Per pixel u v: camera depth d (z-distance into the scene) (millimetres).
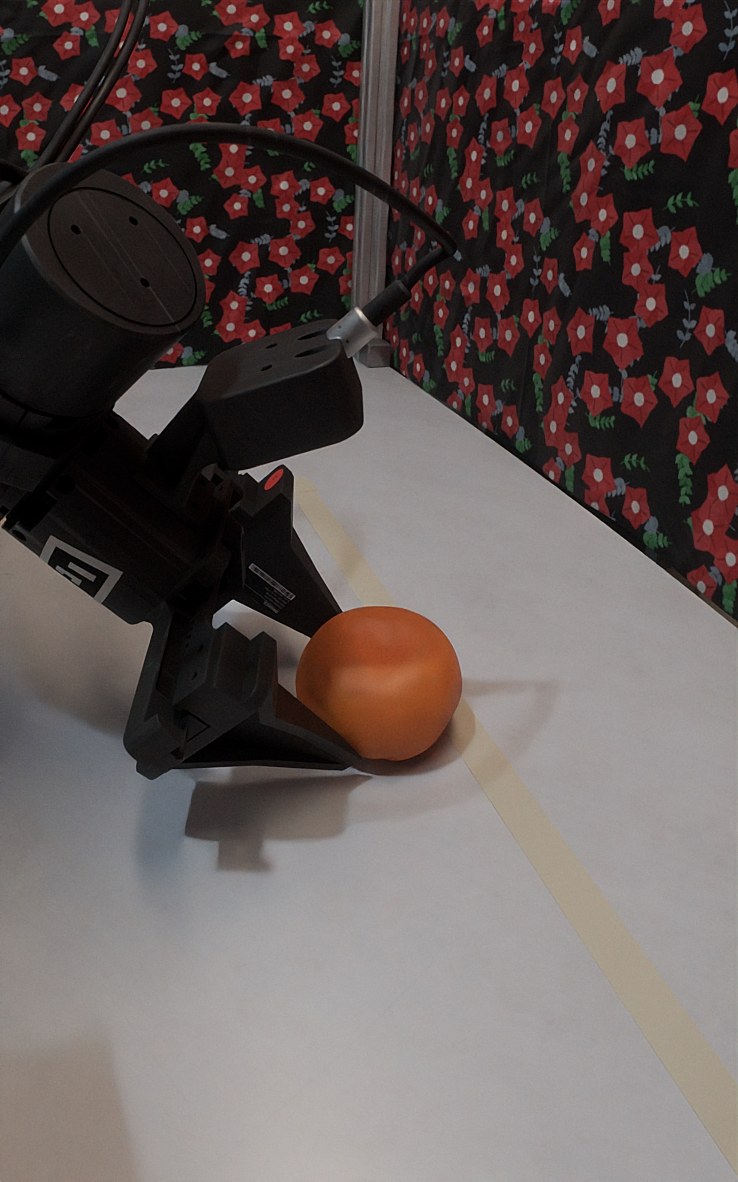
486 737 321
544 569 450
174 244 205
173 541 246
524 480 567
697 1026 201
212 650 224
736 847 265
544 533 492
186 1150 167
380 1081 189
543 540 483
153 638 246
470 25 553
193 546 250
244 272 784
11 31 576
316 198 767
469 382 678
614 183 440
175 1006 206
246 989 213
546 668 365
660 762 308
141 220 198
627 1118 177
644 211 425
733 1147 166
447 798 289
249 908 240
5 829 259
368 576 434
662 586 438
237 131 138
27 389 190
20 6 568
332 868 257
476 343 655
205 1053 193
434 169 658
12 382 188
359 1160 168
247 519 316
